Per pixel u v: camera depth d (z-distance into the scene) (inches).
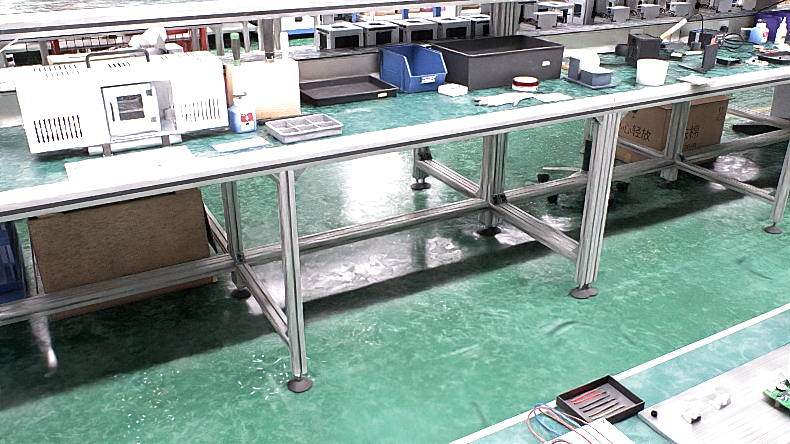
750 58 115.18
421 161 140.16
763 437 34.66
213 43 297.63
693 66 108.88
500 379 86.11
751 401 37.21
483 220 123.50
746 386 38.39
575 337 94.55
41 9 69.74
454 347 92.37
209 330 95.87
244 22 169.59
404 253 117.38
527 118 85.39
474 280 108.96
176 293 105.01
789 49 121.89
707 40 120.90
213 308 101.13
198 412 80.27
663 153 144.08
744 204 137.21
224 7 76.99
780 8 143.99
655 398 37.95
